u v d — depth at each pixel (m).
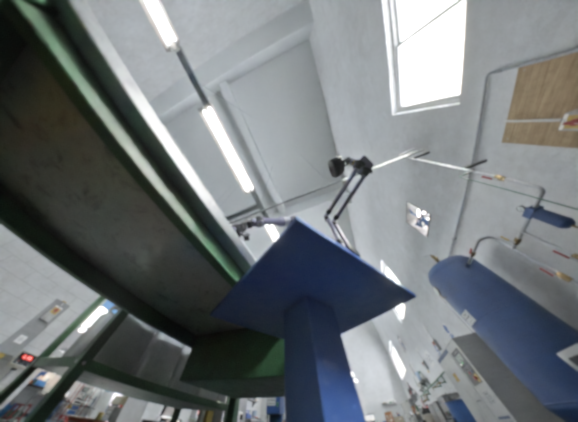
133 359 0.557
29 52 0.191
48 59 0.165
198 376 0.550
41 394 6.104
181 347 0.754
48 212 0.349
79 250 0.420
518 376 0.930
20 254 1.960
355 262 0.290
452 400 2.043
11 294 1.766
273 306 0.375
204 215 0.351
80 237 0.392
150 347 0.639
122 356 0.530
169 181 0.299
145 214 0.350
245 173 2.026
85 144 0.267
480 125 1.252
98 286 0.449
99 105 0.208
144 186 0.262
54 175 0.298
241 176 2.066
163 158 0.284
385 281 0.322
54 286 2.208
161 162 0.288
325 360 0.250
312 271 0.303
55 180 0.304
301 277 0.314
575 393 0.697
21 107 0.228
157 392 0.540
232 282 0.403
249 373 0.502
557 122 0.817
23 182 0.305
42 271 2.132
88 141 0.264
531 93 0.882
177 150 0.305
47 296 2.096
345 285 0.328
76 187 0.313
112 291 0.479
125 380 0.471
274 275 0.310
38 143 0.262
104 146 0.270
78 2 0.178
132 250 0.414
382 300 0.362
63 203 0.335
